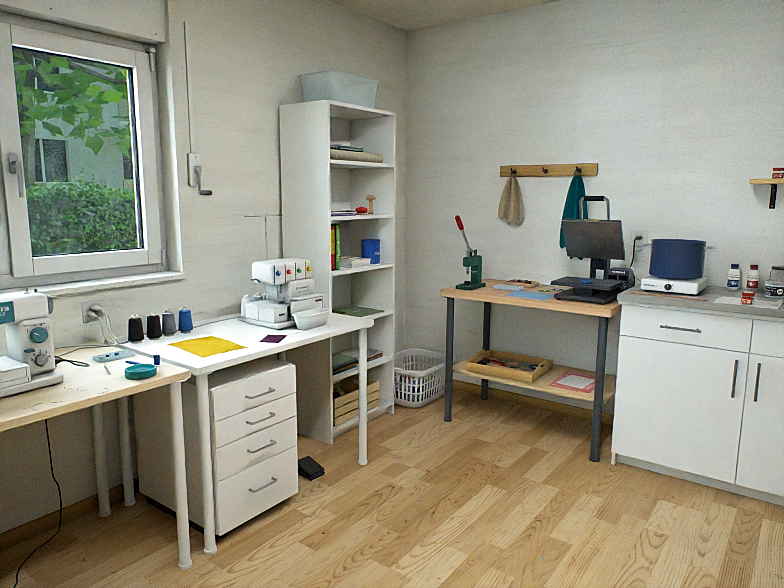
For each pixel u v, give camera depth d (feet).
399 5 11.095
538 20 11.075
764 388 8.092
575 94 10.839
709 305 8.248
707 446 8.627
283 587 6.563
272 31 9.829
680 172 9.955
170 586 6.571
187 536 6.851
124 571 6.828
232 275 9.675
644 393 9.074
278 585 6.596
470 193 12.417
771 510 8.208
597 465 9.549
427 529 7.708
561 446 10.263
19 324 5.823
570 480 9.045
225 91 9.197
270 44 9.823
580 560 7.069
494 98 11.812
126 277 8.377
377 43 12.071
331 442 10.291
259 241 10.067
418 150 13.061
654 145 10.144
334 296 11.605
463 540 7.467
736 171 9.463
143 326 8.475
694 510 8.200
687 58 9.673
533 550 7.263
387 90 12.498
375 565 6.958
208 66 8.904
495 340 12.510
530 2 10.889
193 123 8.748
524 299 9.975
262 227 10.089
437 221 13.001
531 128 11.429
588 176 10.889
